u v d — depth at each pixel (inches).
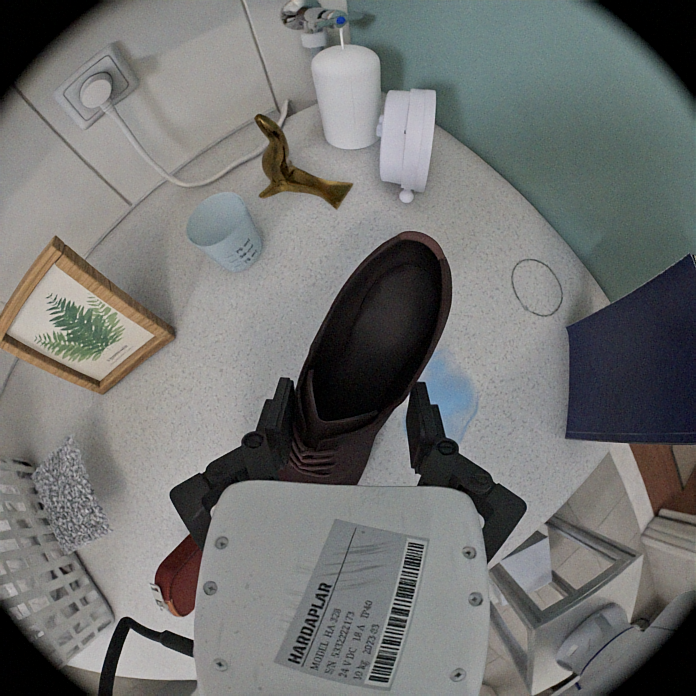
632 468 38.26
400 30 8.50
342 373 9.16
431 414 5.82
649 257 7.04
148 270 12.34
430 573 3.08
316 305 11.27
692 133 2.18
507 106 8.42
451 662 2.02
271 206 12.31
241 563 3.15
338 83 8.76
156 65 7.14
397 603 2.73
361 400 9.23
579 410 8.94
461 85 9.32
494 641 34.57
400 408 10.37
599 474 39.39
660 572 27.04
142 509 10.30
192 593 7.69
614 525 36.62
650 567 31.51
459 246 11.29
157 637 2.39
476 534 3.57
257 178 12.73
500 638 23.04
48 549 7.93
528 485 9.42
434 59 8.99
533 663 12.46
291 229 11.98
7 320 5.40
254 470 4.81
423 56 9.25
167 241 12.54
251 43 8.94
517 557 30.19
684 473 34.92
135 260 12.57
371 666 2.03
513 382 10.19
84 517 8.04
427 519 3.80
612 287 9.84
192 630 8.97
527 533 9.03
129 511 10.31
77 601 7.14
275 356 11.05
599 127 5.61
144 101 8.51
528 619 15.21
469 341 10.59
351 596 2.82
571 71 4.69
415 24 7.61
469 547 3.45
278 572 3.07
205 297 11.75
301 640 2.30
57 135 6.26
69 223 10.64
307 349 11.00
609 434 6.92
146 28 4.85
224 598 2.71
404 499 4.13
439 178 11.98
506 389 10.17
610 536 36.24
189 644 2.43
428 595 2.82
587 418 8.34
